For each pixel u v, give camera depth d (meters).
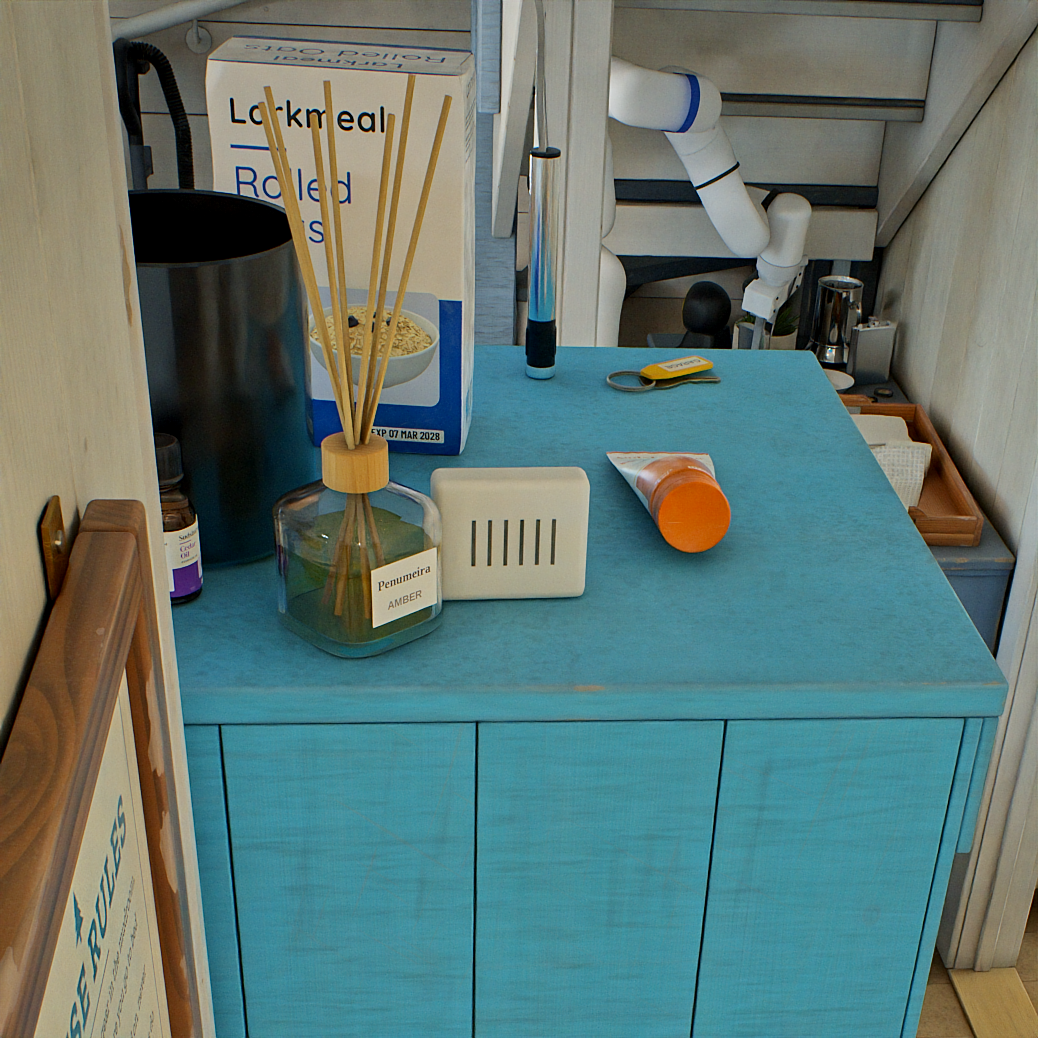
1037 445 2.639
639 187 3.277
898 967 0.934
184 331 0.809
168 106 3.721
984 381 2.871
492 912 0.882
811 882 0.893
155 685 0.558
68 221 0.531
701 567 0.921
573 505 0.850
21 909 0.368
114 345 0.614
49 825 0.394
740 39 2.934
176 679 0.748
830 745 0.844
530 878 0.872
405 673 0.811
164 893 0.603
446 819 0.845
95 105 0.584
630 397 1.121
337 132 0.919
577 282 2.338
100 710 0.454
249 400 0.843
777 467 1.039
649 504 0.931
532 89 2.756
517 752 0.827
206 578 0.879
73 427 0.533
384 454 0.794
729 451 1.056
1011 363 2.743
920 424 3.055
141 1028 0.567
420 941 0.888
